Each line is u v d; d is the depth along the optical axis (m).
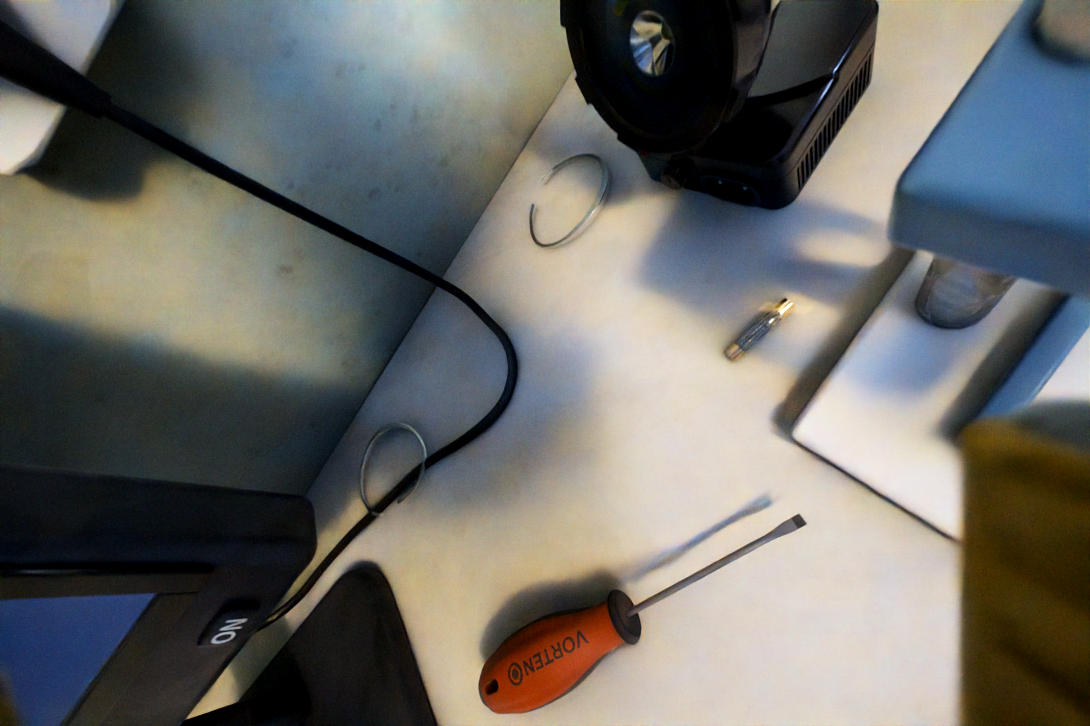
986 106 0.057
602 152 0.249
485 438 0.233
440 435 0.253
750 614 0.144
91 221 0.176
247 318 0.232
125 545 0.097
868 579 0.131
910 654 0.121
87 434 0.210
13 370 0.182
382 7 0.205
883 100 0.170
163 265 0.198
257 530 0.120
